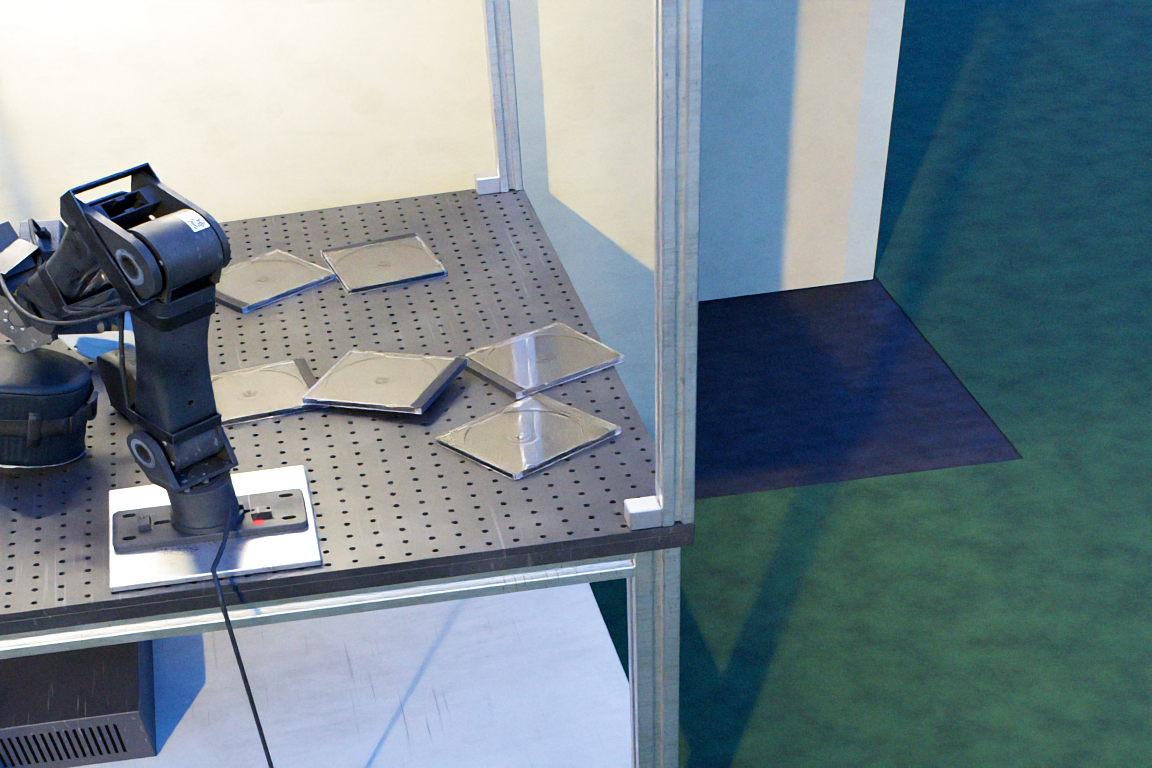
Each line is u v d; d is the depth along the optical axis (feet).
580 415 5.832
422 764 6.860
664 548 5.368
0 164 7.520
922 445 9.617
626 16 7.220
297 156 7.609
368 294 6.812
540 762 6.792
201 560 5.380
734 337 10.845
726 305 11.198
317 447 5.911
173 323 4.702
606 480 5.543
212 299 4.727
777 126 10.293
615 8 7.188
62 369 5.770
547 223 7.989
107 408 6.301
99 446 6.084
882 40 9.910
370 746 6.983
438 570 5.351
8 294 5.163
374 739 7.015
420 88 7.400
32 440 5.788
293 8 7.073
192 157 7.570
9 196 7.647
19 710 6.933
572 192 7.869
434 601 5.502
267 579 5.310
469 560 5.325
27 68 7.182
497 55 6.954
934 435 9.685
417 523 5.465
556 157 7.720
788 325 10.892
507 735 6.943
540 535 5.335
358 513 5.550
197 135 7.488
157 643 7.709
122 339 4.901
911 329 10.676
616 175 7.818
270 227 7.439
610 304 8.383
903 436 9.713
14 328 5.467
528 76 7.398
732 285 11.183
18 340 5.485
